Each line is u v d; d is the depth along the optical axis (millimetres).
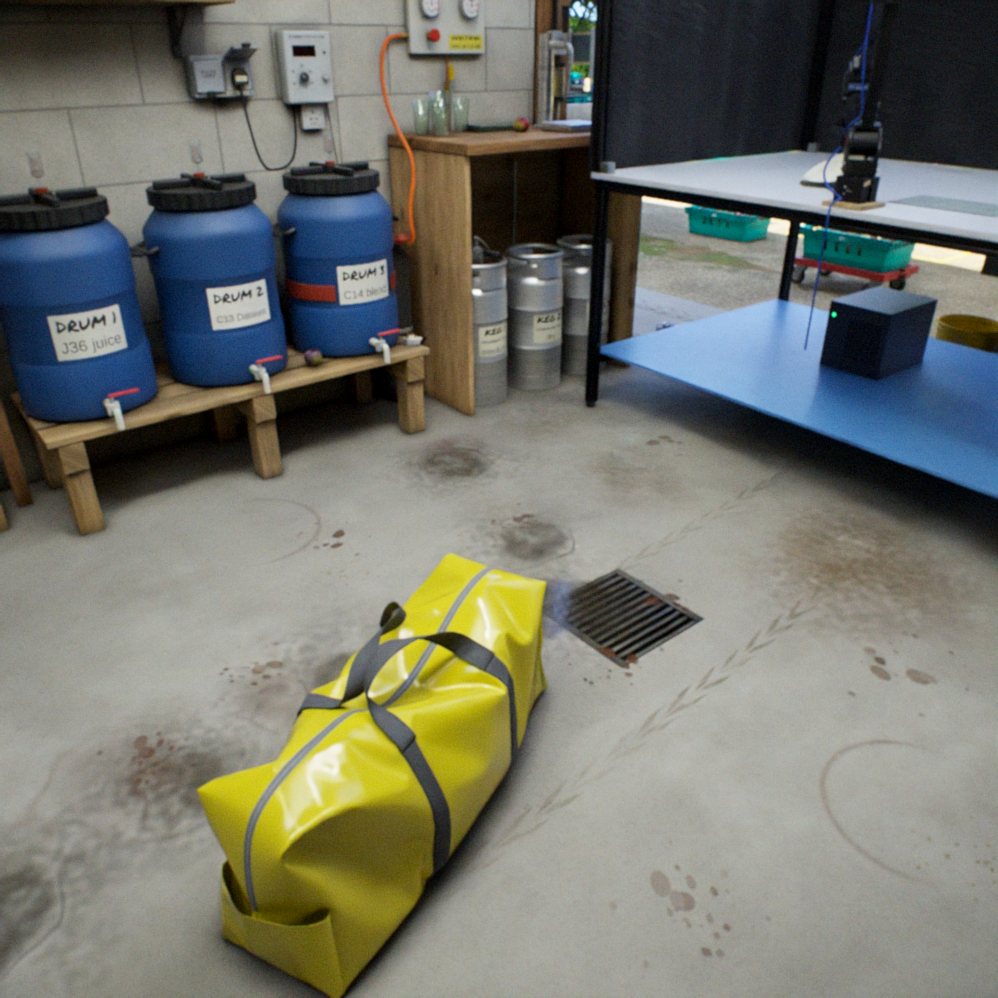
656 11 2803
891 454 2363
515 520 2491
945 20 2995
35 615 2069
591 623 2044
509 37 3227
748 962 1273
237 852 1154
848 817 1518
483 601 1560
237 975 1255
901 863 1429
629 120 2907
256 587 2181
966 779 1595
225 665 1902
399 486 2689
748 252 5867
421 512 2537
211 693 1818
